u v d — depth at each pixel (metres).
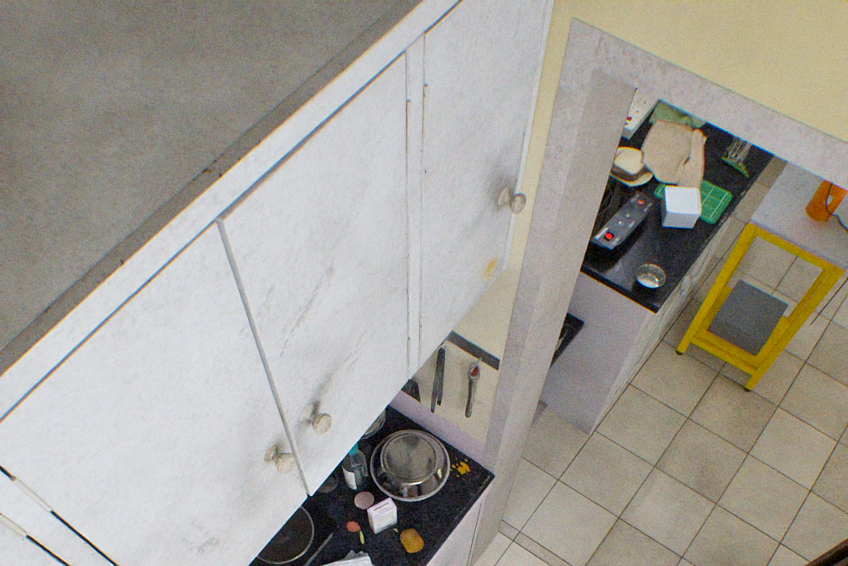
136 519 0.765
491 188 1.040
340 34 0.642
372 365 1.046
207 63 0.628
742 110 0.831
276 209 0.655
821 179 2.532
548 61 0.934
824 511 2.936
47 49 0.631
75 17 0.645
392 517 1.896
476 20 0.749
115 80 0.619
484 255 1.173
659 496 2.956
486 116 0.895
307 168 0.658
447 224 0.987
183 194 0.571
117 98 0.612
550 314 1.481
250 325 0.743
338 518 1.954
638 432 3.063
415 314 1.075
